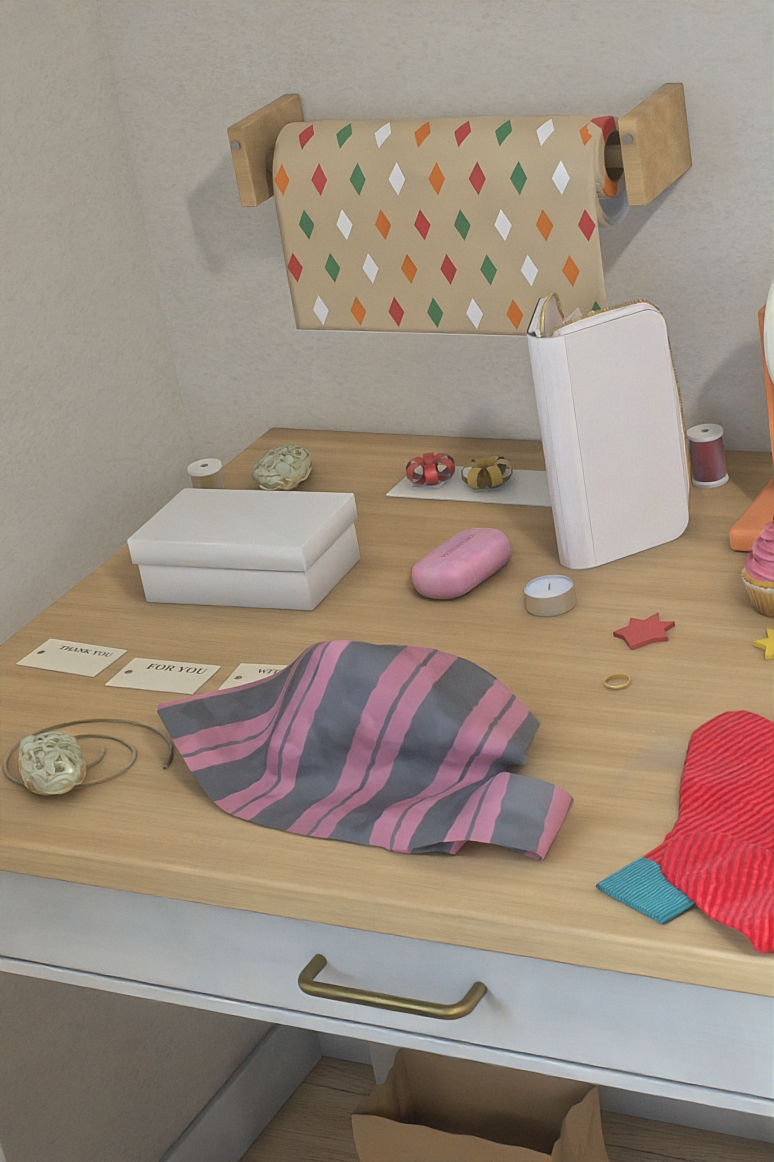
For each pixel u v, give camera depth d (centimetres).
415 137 197.7
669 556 190.1
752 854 147.6
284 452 213.9
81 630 195.5
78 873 164.8
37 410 214.3
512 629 183.2
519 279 196.6
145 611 196.8
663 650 176.2
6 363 210.1
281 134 204.5
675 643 176.9
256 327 225.8
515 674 176.6
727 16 190.3
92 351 220.8
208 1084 246.8
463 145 195.3
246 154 204.8
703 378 205.9
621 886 148.4
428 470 208.4
